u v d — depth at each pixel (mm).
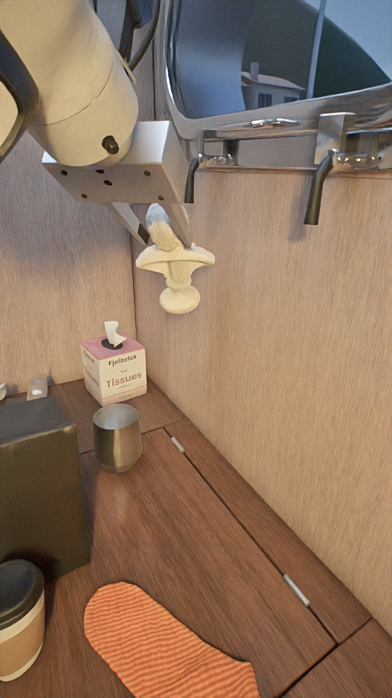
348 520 498
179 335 823
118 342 877
